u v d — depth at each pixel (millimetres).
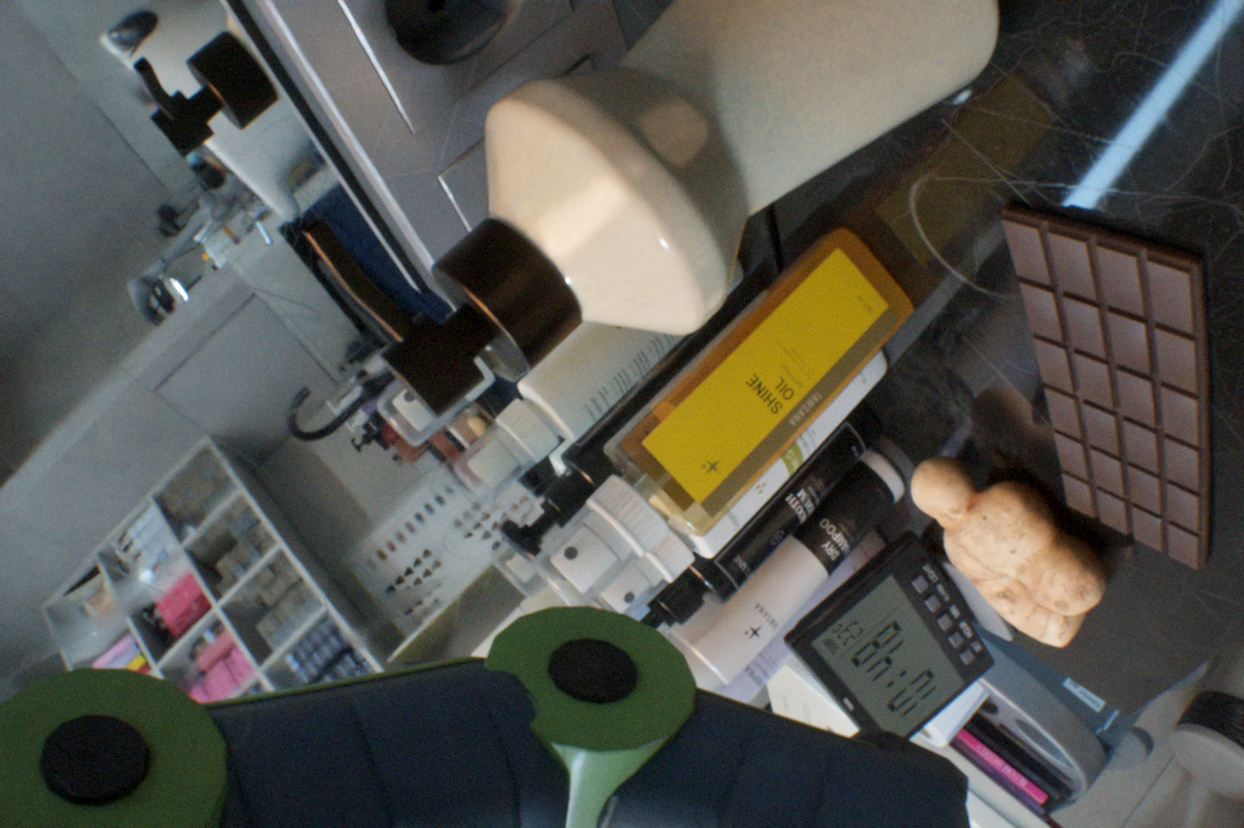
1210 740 1514
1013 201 273
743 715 60
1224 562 310
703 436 341
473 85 225
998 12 220
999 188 274
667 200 175
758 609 488
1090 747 665
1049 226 260
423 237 245
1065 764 708
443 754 52
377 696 54
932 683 561
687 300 190
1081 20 199
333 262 177
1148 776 1760
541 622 64
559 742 54
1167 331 246
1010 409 367
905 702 559
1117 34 193
